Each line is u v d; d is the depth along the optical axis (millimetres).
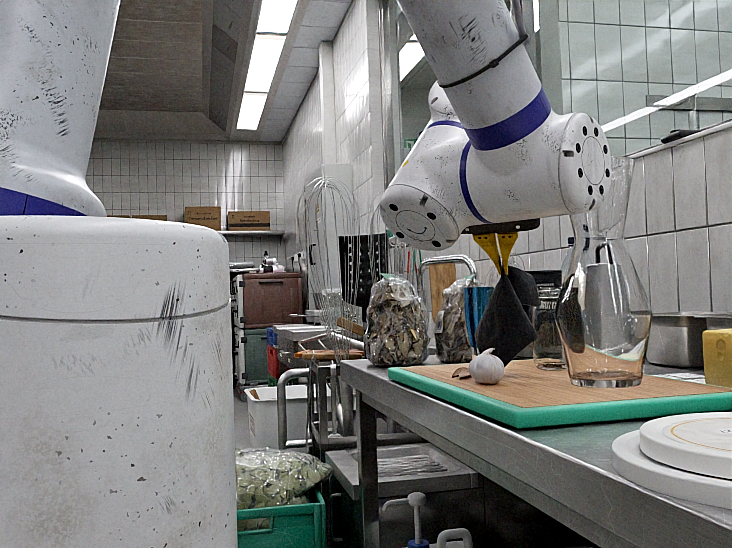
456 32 618
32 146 450
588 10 2482
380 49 4344
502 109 654
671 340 1312
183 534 283
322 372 2179
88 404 258
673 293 1597
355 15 4662
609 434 735
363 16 4443
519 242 2359
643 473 538
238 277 6959
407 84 5729
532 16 2487
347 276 2213
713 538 461
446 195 755
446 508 1773
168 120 8385
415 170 778
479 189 725
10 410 249
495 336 1074
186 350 289
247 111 7390
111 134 8365
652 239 1666
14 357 250
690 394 840
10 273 251
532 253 2270
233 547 322
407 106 5829
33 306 253
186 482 285
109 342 264
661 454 548
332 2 4750
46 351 253
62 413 254
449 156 756
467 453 989
